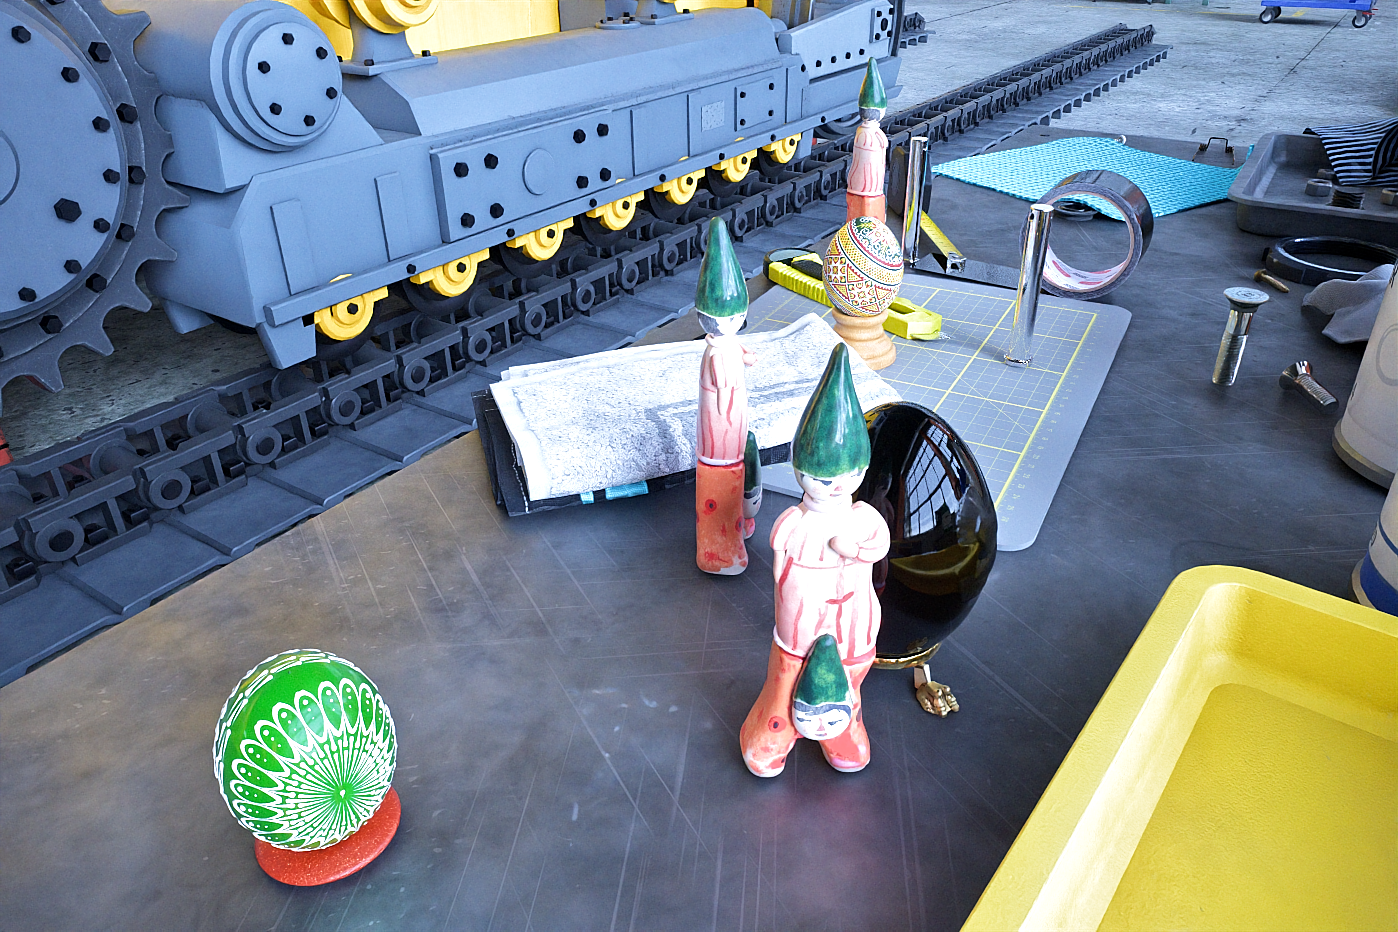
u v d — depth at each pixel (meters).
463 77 2.198
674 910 0.264
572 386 0.479
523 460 0.418
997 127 4.976
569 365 0.514
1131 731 0.272
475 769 0.308
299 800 0.251
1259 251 0.736
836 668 0.279
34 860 0.280
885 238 0.525
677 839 0.284
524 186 2.312
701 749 0.314
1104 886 0.263
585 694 0.336
